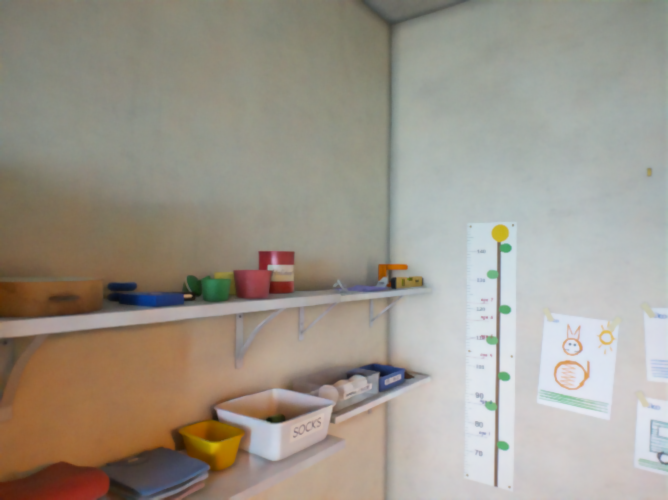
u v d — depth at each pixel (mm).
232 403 1185
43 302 662
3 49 806
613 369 1407
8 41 811
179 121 1094
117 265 975
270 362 1338
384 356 1844
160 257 1056
